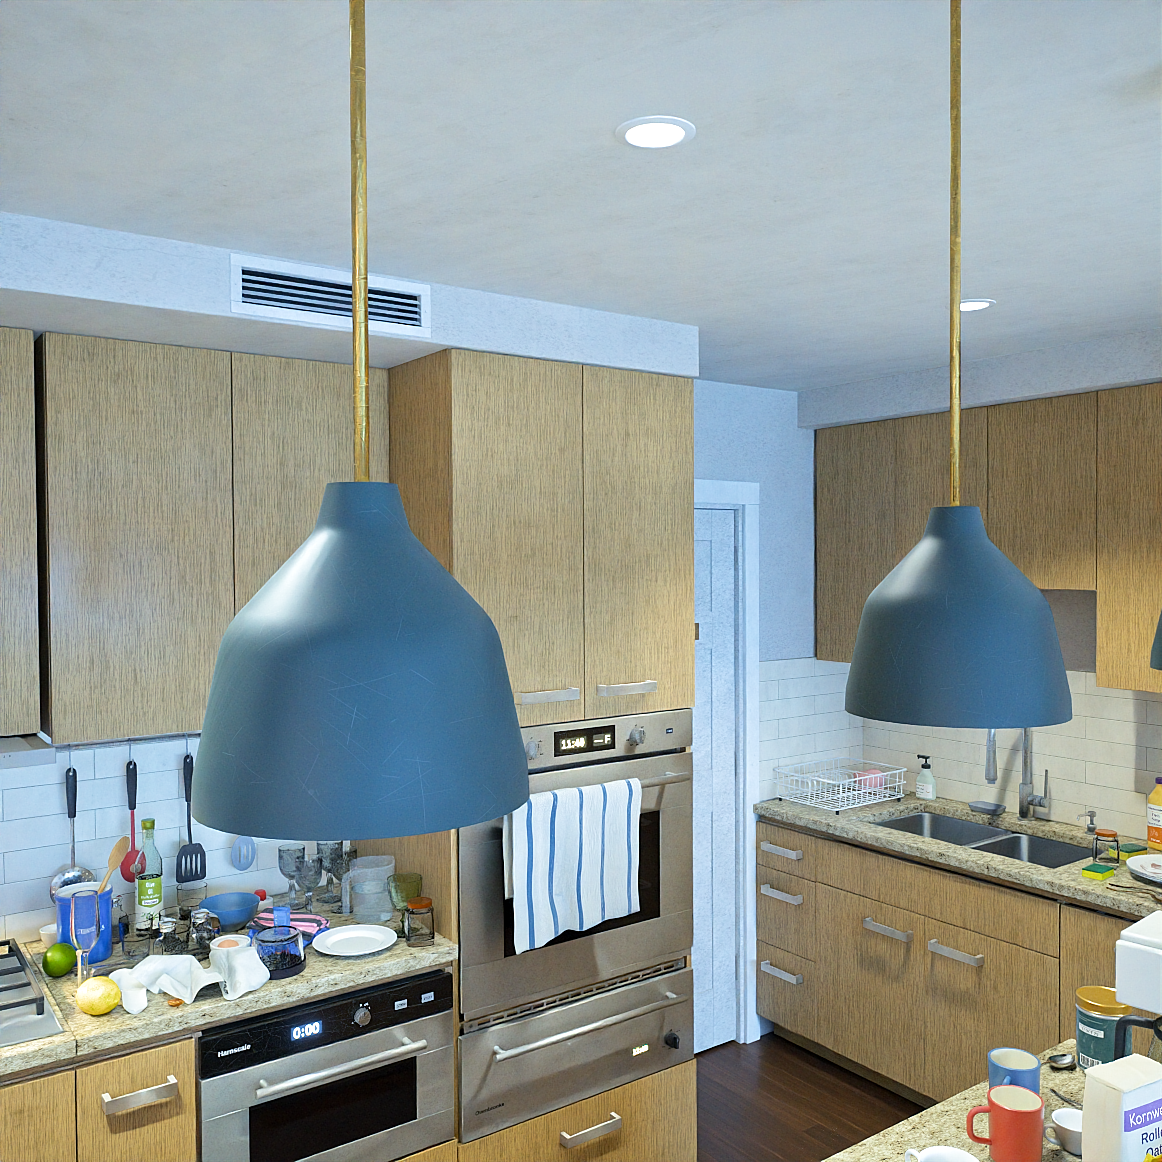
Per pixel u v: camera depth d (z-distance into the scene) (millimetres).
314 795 575
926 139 1660
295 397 2679
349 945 2557
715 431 3920
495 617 2635
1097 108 1549
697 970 3947
